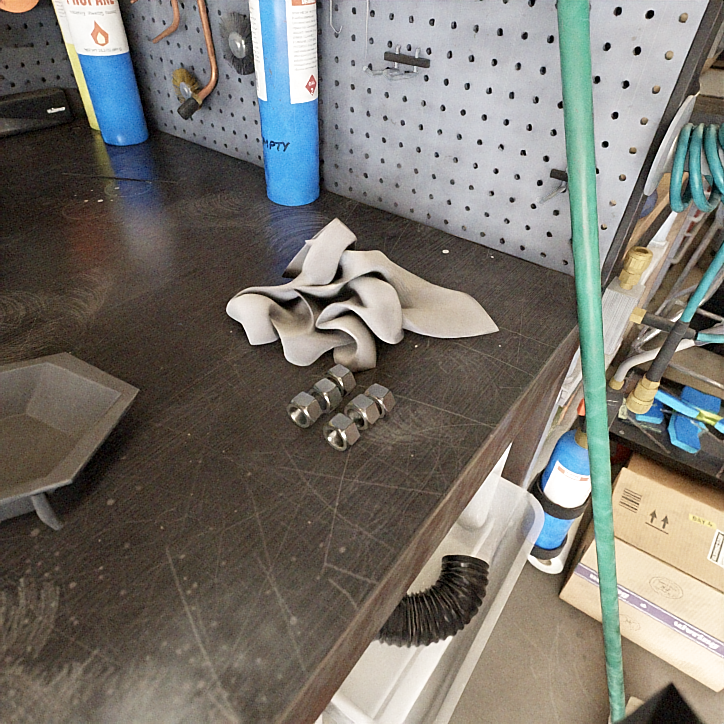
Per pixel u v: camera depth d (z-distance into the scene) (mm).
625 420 1509
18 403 374
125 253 586
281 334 440
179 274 557
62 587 299
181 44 772
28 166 766
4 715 253
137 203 685
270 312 470
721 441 1389
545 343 485
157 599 295
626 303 560
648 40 435
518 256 607
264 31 567
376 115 628
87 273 552
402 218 677
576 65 397
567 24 387
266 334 453
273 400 417
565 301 540
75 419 363
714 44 535
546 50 484
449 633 632
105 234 618
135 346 464
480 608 1236
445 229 650
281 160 654
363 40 590
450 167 603
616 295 562
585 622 1220
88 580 303
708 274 473
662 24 425
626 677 1136
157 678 266
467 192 605
